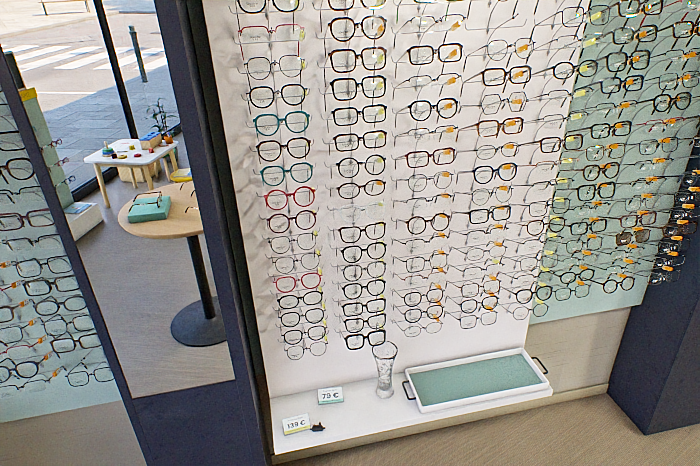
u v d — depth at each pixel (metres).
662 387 1.960
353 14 1.178
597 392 2.289
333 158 1.344
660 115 1.581
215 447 1.559
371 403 1.690
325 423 1.623
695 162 1.673
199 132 1.077
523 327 1.839
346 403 1.693
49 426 1.693
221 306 1.308
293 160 1.321
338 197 1.404
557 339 2.066
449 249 1.584
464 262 1.624
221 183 1.364
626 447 2.053
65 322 1.318
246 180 1.319
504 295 1.737
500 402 1.688
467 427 2.161
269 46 1.167
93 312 1.232
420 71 1.281
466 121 1.379
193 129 1.071
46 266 1.368
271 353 1.628
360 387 1.754
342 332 1.653
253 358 1.692
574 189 1.498
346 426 1.610
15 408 1.572
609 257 1.838
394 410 1.660
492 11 1.230
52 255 1.357
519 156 1.473
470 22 1.249
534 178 1.524
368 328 1.670
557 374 2.179
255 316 1.608
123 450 1.822
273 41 1.124
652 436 2.096
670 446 2.052
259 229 1.398
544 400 2.230
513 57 1.319
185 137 1.075
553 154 1.497
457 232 1.457
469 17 1.242
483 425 2.168
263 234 1.408
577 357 2.153
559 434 2.116
